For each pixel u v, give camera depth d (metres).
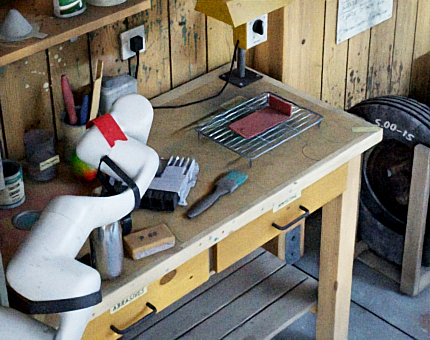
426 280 3.457
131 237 2.290
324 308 3.074
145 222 2.388
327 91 3.623
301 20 3.117
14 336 1.497
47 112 2.675
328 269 2.990
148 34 2.849
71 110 2.603
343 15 3.511
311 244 3.697
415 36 3.939
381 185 3.682
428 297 3.433
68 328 1.481
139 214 2.416
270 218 2.562
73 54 2.667
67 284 1.480
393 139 3.512
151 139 2.720
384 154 3.620
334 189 2.743
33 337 1.500
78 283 1.482
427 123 3.195
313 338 3.261
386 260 3.611
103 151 1.650
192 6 2.940
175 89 2.969
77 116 2.642
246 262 3.259
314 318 3.344
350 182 2.827
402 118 3.224
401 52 3.906
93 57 2.725
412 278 3.394
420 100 4.155
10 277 1.501
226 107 2.871
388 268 3.553
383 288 3.476
